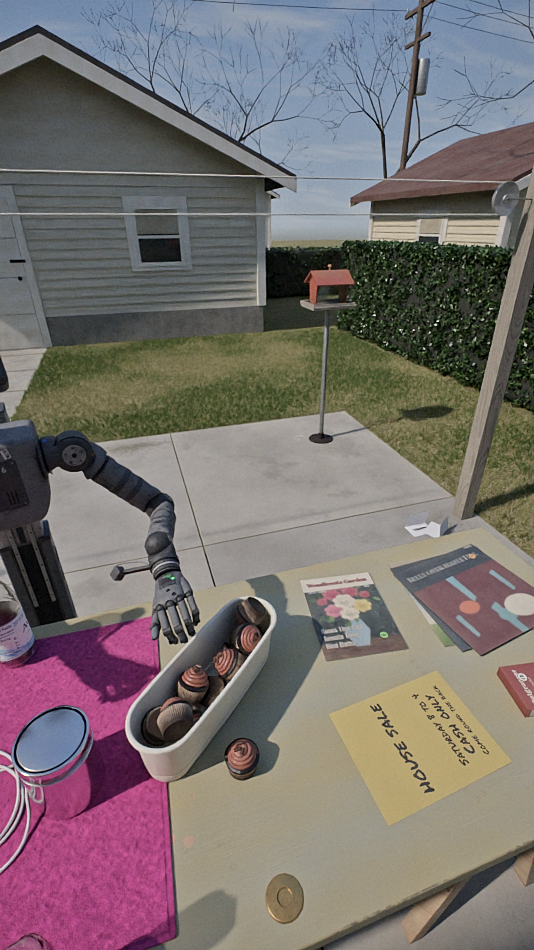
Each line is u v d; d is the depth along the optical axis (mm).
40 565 1327
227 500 3064
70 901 672
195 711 857
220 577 2394
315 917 658
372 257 6682
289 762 848
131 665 1032
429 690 977
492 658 1048
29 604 1373
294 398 4845
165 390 5043
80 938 637
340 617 1155
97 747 795
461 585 1245
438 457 3561
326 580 1275
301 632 1118
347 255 7425
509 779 820
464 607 1173
